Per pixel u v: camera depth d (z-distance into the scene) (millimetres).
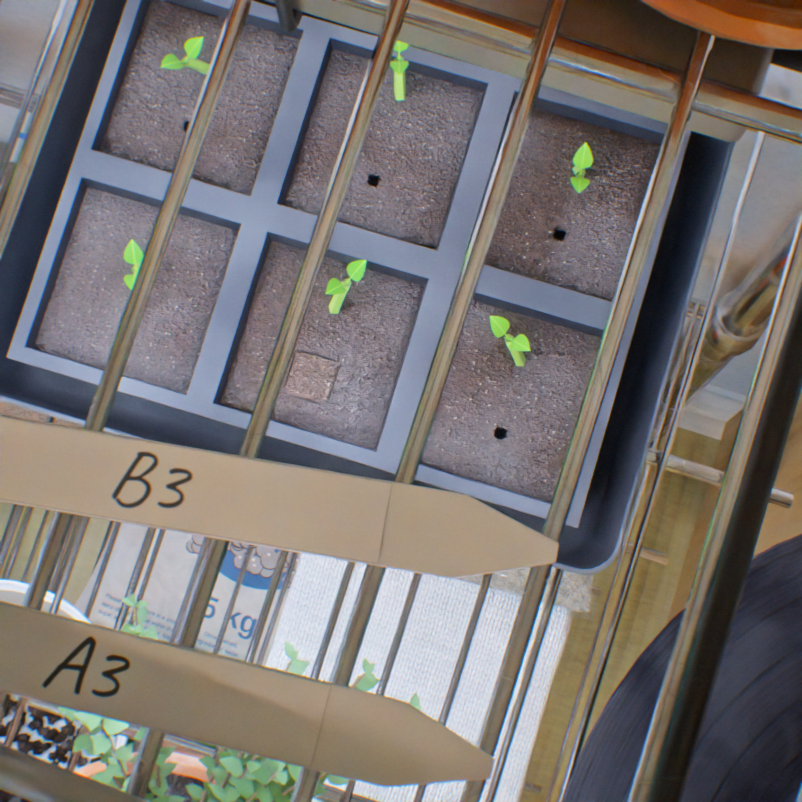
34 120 298
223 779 562
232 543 1339
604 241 642
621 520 629
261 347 637
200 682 282
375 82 298
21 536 1018
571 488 289
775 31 275
